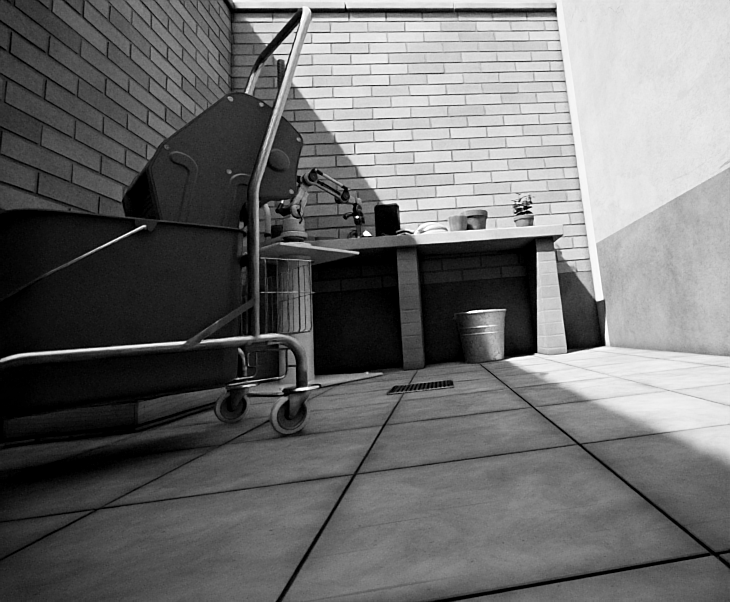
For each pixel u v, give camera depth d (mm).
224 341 781
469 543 348
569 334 2541
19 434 1020
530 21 2889
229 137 901
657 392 920
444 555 333
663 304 1822
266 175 945
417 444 677
